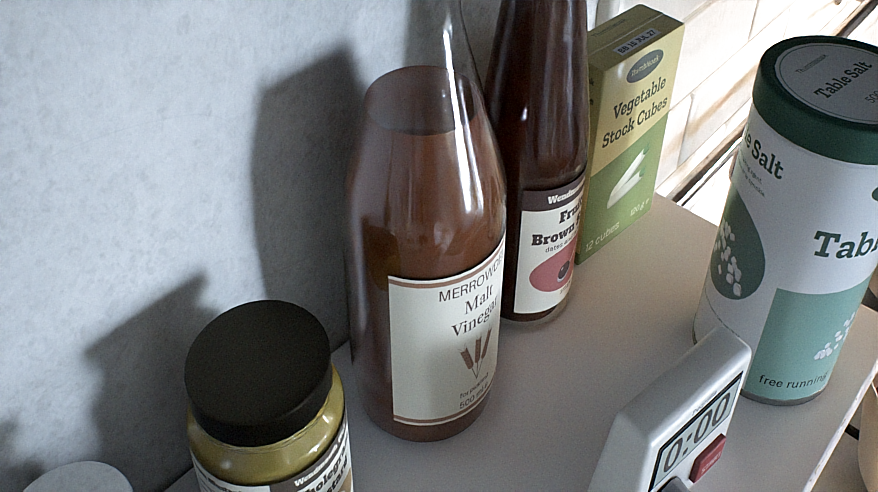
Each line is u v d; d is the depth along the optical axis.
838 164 0.303
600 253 0.455
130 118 0.266
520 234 0.372
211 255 0.318
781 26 0.745
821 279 0.333
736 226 0.352
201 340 0.289
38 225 0.256
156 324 0.310
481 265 0.309
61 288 0.271
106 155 0.265
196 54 0.276
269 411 0.266
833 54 0.335
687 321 0.417
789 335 0.353
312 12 0.309
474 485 0.347
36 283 0.263
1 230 0.247
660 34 0.406
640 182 0.455
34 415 0.283
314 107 0.330
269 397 0.270
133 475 0.332
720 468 0.353
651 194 0.474
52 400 0.286
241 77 0.295
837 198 0.310
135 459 0.330
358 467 0.353
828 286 0.334
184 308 0.318
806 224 0.321
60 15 0.235
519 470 0.352
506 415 0.373
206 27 0.275
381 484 0.347
